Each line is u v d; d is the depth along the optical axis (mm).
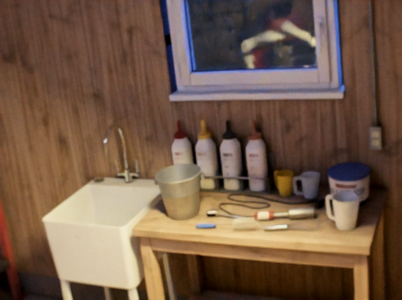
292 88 3326
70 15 3721
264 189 3413
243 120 3469
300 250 2913
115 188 3805
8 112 4145
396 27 2990
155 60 3579
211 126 3560
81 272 3486
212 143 3505
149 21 3520
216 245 3093
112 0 3576
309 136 3341
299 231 2954
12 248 4520
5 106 4141
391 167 3207
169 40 3579
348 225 2878
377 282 3338
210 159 3492
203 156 3492
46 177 4176
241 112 3459
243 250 3039
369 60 3092
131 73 3668
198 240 3084
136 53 3615
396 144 3161
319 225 2980
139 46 3594
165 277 4016
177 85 3598
